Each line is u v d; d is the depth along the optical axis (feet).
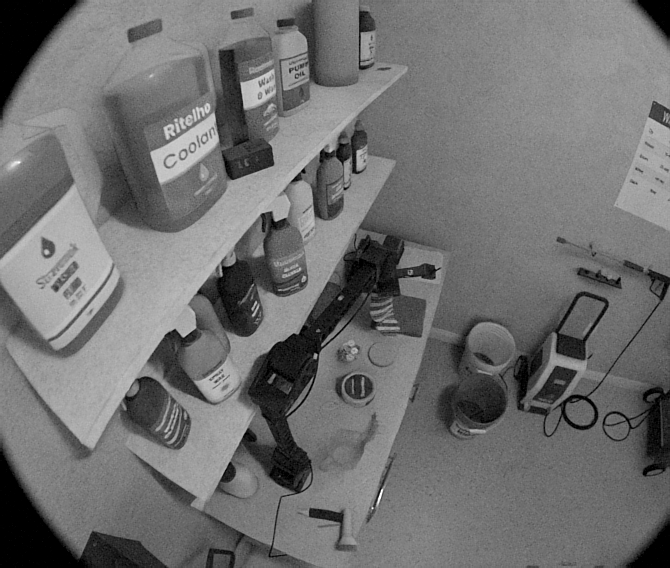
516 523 4.981
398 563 4.659
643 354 5.810
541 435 6.192
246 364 2.494
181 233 1.468
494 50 3.485
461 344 7.741
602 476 5.311
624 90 3.002
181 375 2.397
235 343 2.613
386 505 5.453
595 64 2.983
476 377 6.036
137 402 1.598
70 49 0.915
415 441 6.312
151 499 2.287
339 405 3.837
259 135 1.916
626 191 3.933
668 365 5.660
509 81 3.707
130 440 1.990
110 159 1.465
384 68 3.332
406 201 5.707
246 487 2.805
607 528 4.449
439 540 4.928
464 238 5.791
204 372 1.959
